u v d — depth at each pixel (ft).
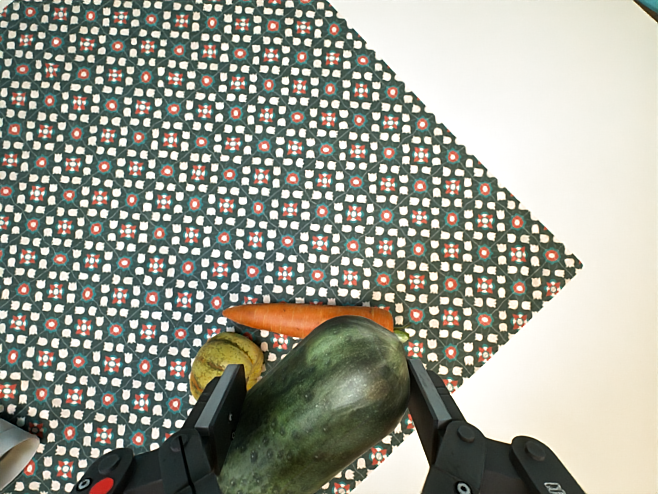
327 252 1.391
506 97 1.452
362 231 1.398
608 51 1.467
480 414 1.319
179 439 0.293
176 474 0.263
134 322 1.373
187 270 1.392
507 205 1.400
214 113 1.462
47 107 1.476
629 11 1.484
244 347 1.161
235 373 0.407
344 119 1.450
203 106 1.466
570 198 1.402
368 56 1.478
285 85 1.470
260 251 1.396
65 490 1.310
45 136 1.462
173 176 1.435
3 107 1.479
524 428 1.311
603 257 1.375
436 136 1.436
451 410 0.349
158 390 1.344
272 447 0.365
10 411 1.344
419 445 1.310
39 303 1.387
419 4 1.503
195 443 0.294
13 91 1.486
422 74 1.469
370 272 1.380
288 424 0.364
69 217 1.423
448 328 1.352
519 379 1.330
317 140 1.442
